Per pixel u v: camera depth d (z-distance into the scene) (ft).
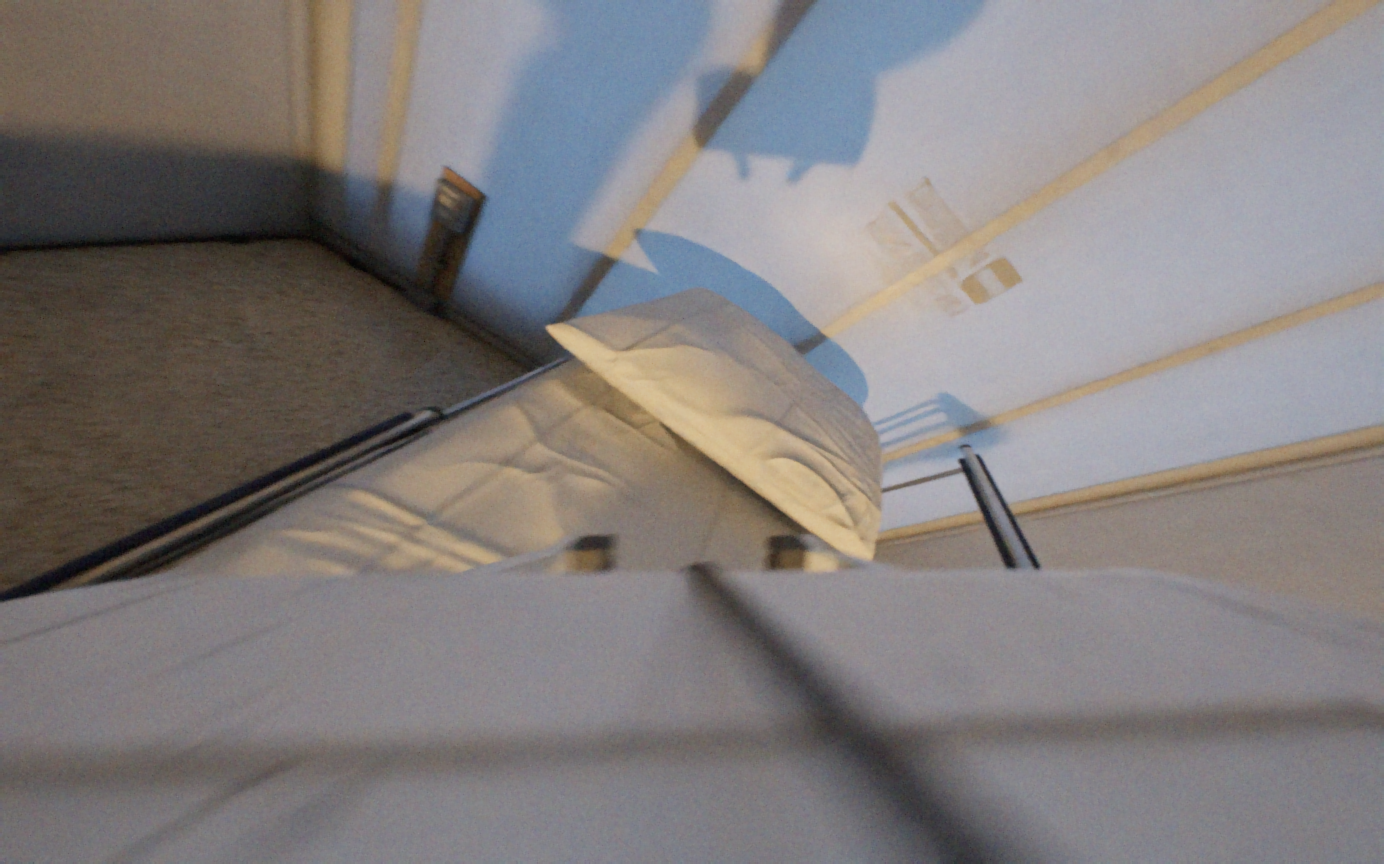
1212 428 3.104
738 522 1.728
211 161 2.726
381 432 1.402
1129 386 3.005
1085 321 2.740
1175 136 1.992
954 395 3.428
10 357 2.113
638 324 1.562
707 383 1.567
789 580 0.212
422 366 3.614
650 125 2.477
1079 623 0.173
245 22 2.285
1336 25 1.648
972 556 4.322
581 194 2.894
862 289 2.930
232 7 2.204
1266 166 1.998
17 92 1.954
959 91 2.054
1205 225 2.220
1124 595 0.204
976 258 2.604
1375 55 1.684
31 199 2.289
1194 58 1.799
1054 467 3.767
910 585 0.209
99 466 2.086
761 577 0.216
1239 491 3.202
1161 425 3.186
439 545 0.957
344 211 3.480
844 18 1.956
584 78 2.380
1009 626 0.168
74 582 0.841
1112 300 2.606
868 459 2.099
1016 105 2.043
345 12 2.401
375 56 2.546
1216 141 1.973
